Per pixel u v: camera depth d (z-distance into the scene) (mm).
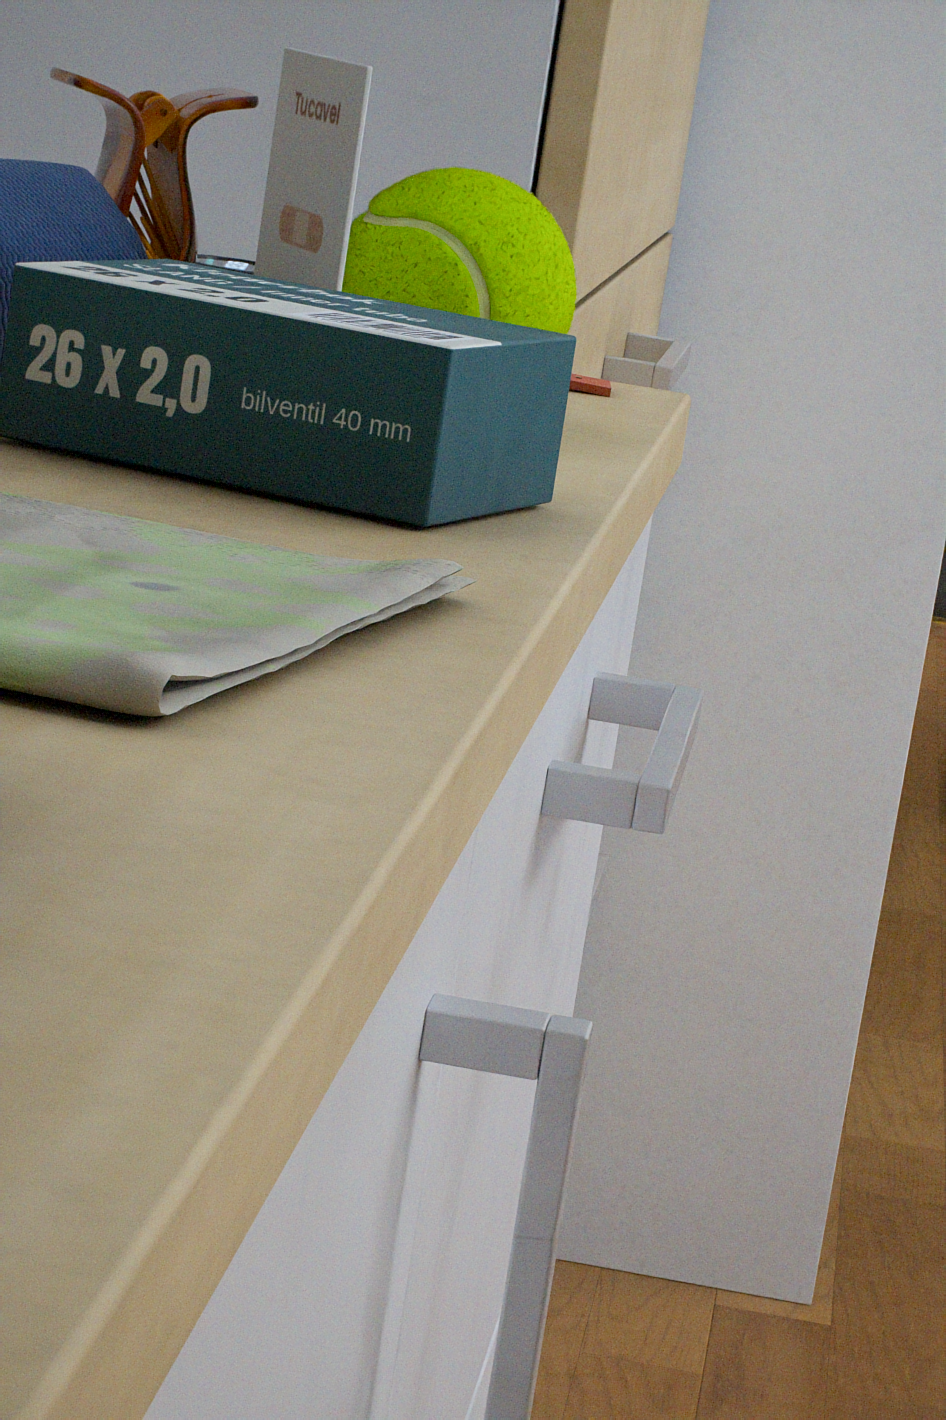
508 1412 694
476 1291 969
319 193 977
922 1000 2832
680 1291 2117
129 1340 357
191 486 842
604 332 1612
